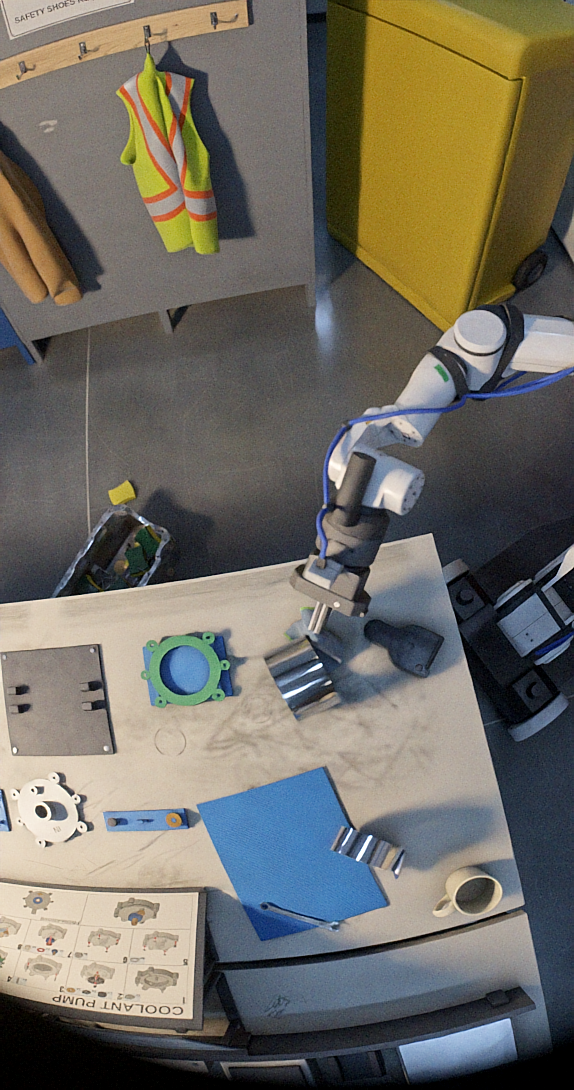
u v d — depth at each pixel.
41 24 1.150
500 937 0.720
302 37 1.416
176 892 0.758
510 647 1.632
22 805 0.819
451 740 0.922
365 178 2.202
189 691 0.959
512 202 1.914
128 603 1.039
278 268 2.233
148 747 0.909
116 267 2.027
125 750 0.903
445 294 2.243
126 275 2.074
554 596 1.258
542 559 1.783
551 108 1.619
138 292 2.165
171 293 2.215
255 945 0.722
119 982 0.525
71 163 1.595
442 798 0.870
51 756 0.884
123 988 0.512
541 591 1.227
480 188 1.751
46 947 0.574
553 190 2.088
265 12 1.321
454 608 1.674
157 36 1.291
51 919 0.649
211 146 1.691
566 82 1.555
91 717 0.924
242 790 0.878
